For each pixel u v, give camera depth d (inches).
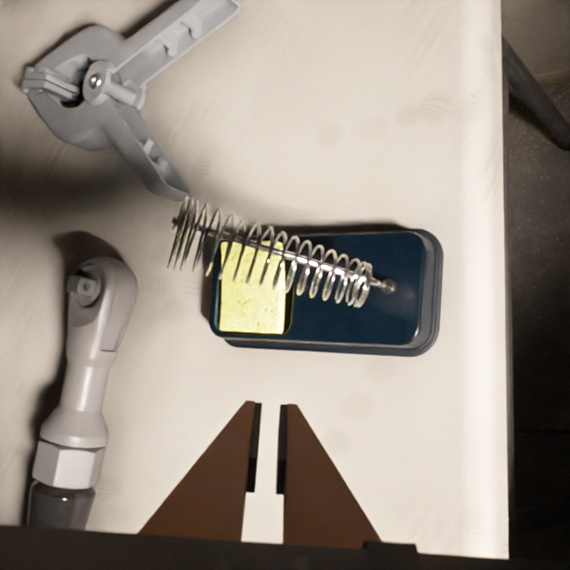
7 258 21.75
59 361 19.95
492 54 15.43
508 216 30.27
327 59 16.93
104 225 19.86
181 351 17.83
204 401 17.24
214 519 5.77
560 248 42.29
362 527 5.83
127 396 18.50
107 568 3.76
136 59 19.72
